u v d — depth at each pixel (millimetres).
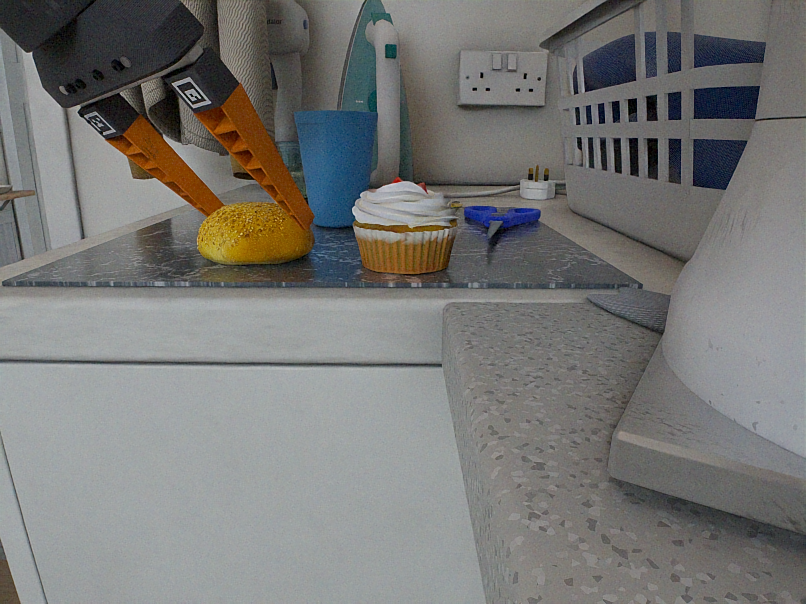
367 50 726
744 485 111
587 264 355
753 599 98
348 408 302
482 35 901
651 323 243
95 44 248
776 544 112
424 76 920
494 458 146
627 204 454
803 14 122
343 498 319
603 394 181
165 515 322
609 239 462
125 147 343
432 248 320
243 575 336
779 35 133
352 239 433
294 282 306
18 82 2662
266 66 677
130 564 333
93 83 275
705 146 372
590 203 548
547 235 459
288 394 299
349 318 286
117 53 248
